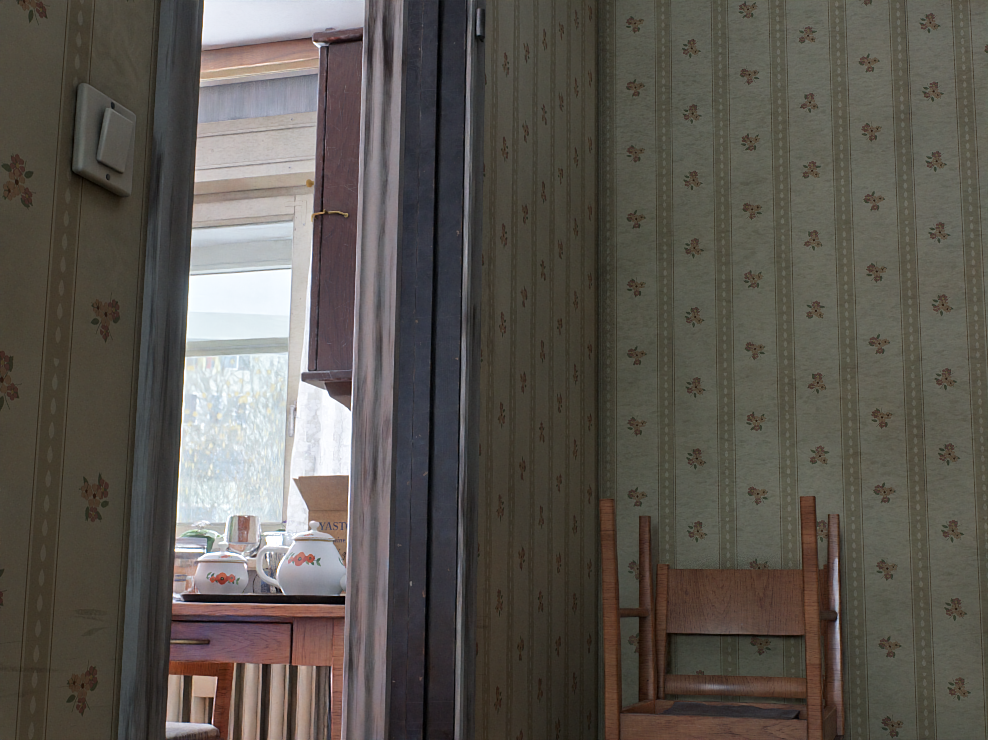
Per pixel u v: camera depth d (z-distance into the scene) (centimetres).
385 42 223.2
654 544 295.4
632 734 235.3
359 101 236.9
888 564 280.1
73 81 114.6
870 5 300.8
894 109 295.4
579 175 294.7
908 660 275.9
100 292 117.3
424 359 211.4
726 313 299.1
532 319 253.1
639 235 308.0
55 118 111.9
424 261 214.1
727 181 304.0
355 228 233.0
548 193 268.1
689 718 232.9
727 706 260.9
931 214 289.3
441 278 214.1
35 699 106.5
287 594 242.7
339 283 232.2
